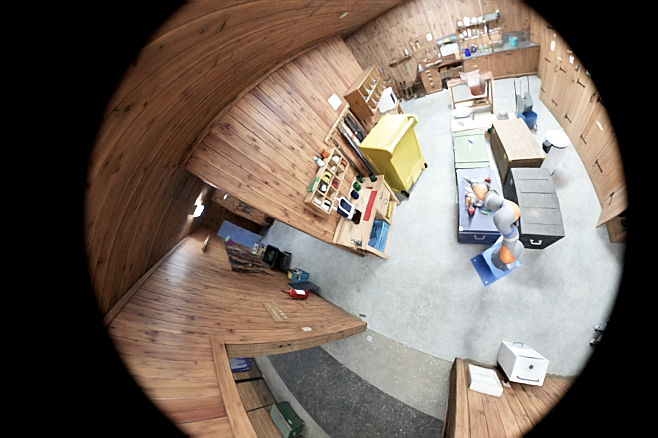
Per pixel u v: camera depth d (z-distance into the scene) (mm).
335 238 2181
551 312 784
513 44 1375
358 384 1694
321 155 1937
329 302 2798
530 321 917
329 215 2105
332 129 2036
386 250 2606
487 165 1597
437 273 1936
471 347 1217
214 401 265
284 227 5405
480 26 1571
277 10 368
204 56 292
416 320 1799
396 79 4096
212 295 1154
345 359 2041
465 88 3009
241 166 1160
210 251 2567
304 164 1735
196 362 395
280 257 3951
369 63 3782
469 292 1559
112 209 202
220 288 1399
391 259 2475
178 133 513
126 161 215
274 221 6327
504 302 1225
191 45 192
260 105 1202
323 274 3230
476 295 1487
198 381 305
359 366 1861
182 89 321
